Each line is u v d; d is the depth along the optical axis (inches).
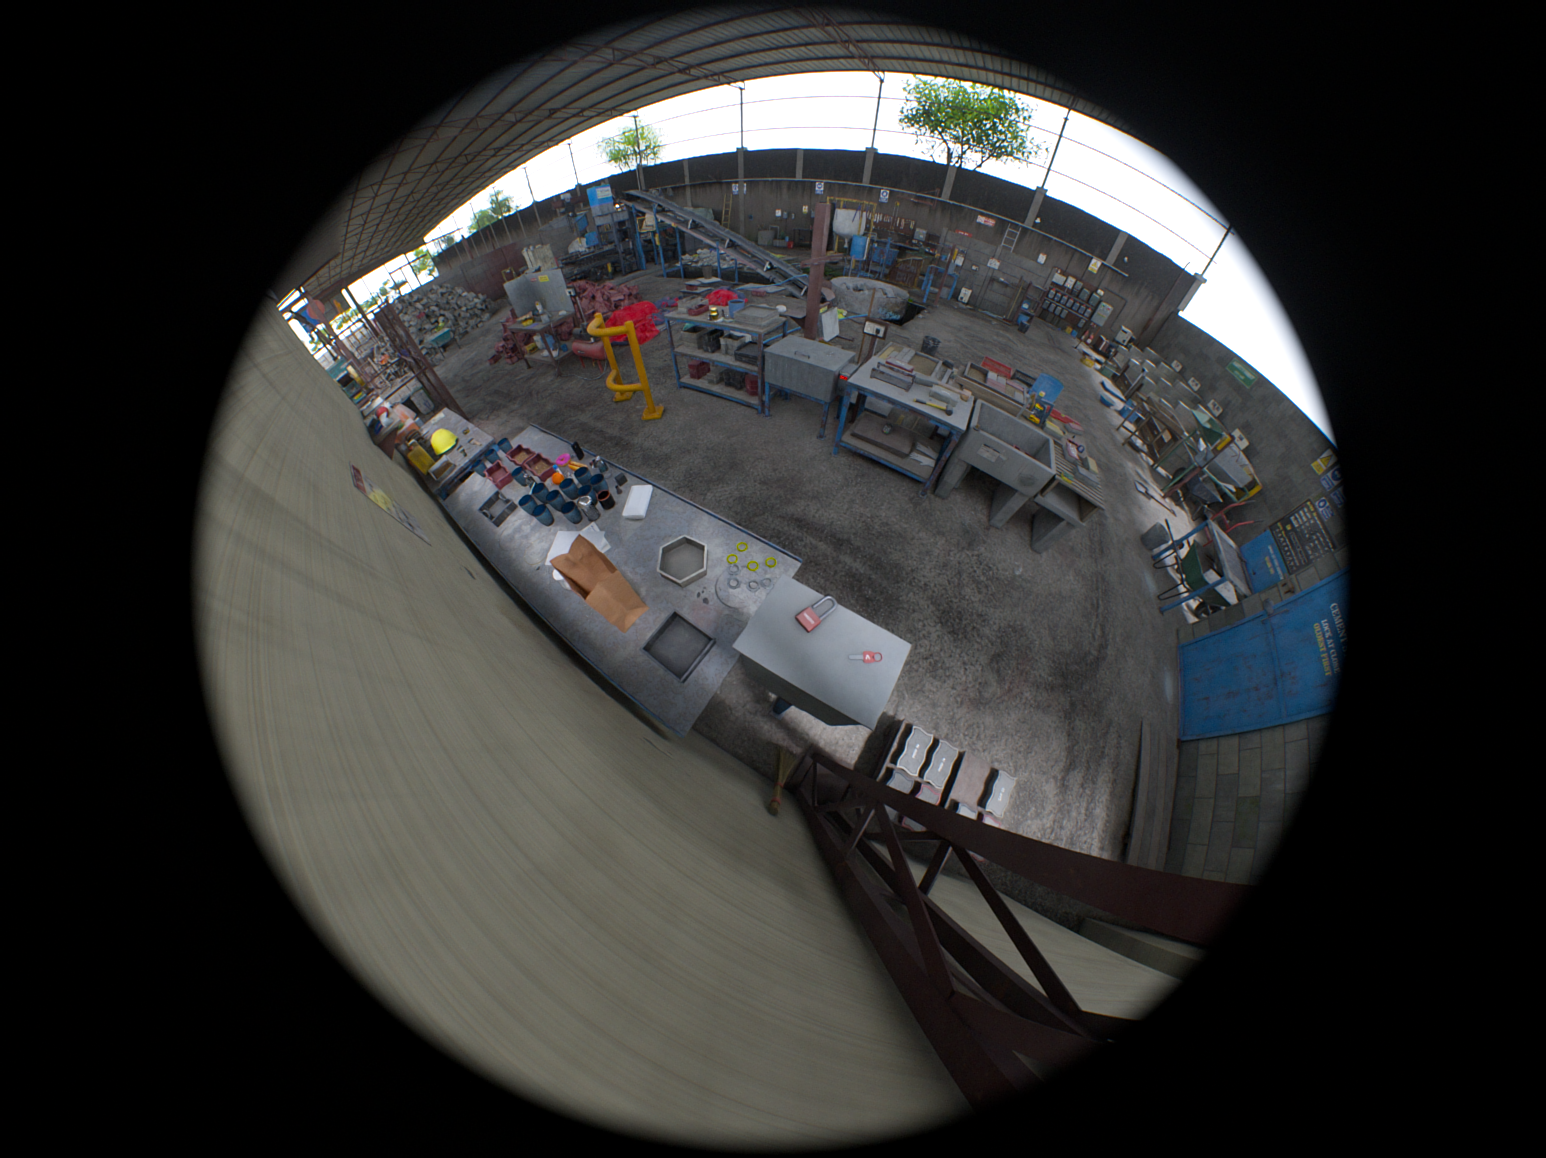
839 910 17.26
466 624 23.51
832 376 94.67
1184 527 112.01
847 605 86.41
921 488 108.67
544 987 3.68
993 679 76.17
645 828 15.96
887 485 108.54
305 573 7.64
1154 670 74.30
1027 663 78.02
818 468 111.36
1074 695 72.64
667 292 228.16
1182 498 125.76
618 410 129.73
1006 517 95.54
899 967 9.65
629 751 27.77
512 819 9.14
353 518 16.26
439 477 63.54
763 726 71.27
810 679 21.48
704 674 46.66
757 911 13.12
